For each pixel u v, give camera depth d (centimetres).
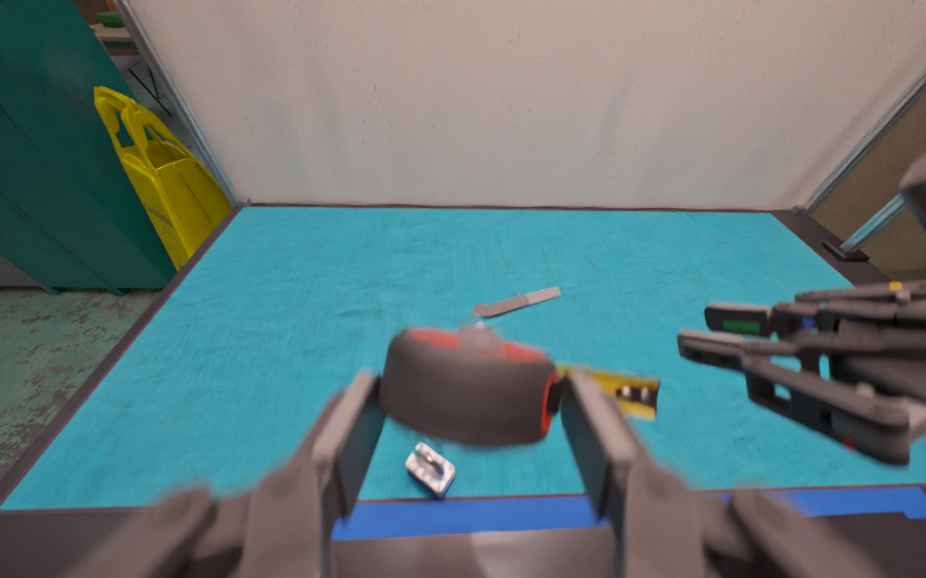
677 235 75.6
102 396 45.0
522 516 37.3
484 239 72.0
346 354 50.9
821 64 61.2
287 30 55.2
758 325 22.1
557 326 56.1
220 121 65.2
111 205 126.7
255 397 45.7
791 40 58.4
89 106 118.7
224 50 57.0
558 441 43.0
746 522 6.0
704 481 40.4
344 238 70.5
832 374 16.9
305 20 54.2
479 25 55.3
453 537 35.8
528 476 40.1
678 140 71.1
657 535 5.7
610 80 61.9
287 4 52.8
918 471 42.1
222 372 48.1
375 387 10.4
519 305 58.0
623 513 6.5
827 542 5.6
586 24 55.7
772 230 78.3
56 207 122.0
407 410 8.5
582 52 58.7
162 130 84.9
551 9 54.0
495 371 8.4
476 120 66.5
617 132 69.6
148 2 51.9
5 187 115.8
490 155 72.3
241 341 51.8
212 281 60.5
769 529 5.8
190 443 41.3
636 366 51.3
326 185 76.3
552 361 10.0
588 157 73.0
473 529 36.3
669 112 66.4
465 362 8.4
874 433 12.9
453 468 36.6
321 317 55.7
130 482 38.2
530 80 61.6
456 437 8.2
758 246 73.8
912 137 96.4
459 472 40.1
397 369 9.1
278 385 47.0
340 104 63.4
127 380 46.7
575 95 63.9
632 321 57.5
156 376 47.3
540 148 71.1
